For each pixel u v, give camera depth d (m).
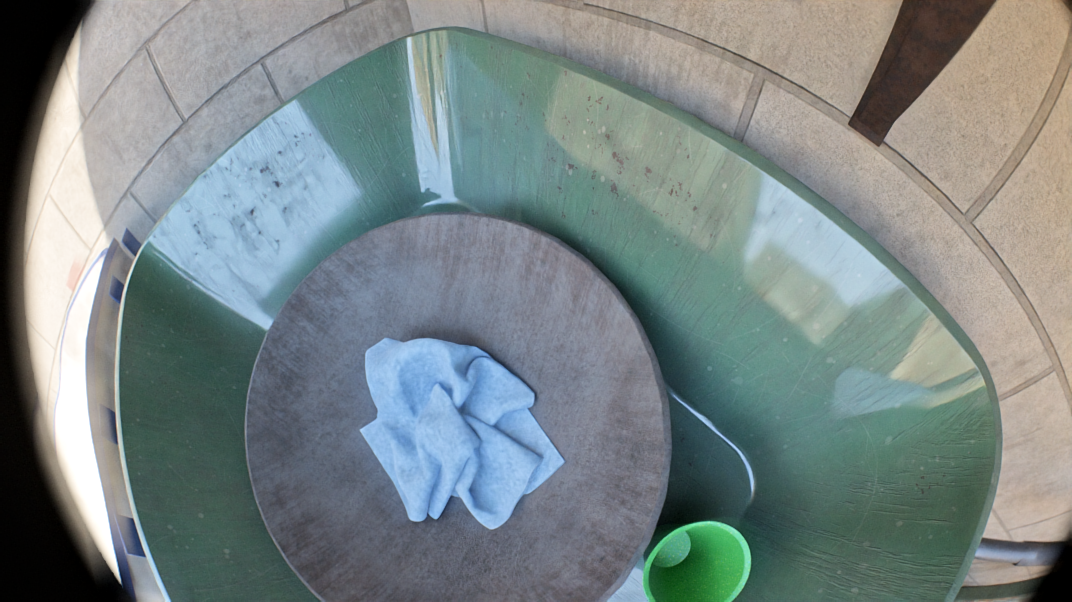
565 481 0.271
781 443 0.268
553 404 0.321
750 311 0.246
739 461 0.303
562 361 0.329
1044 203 0.067
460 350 0.318
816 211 0.180
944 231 0.160
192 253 0.241
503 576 0.208
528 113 0.322
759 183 0.201
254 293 0.333
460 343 0.367
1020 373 0.111
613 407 0.281
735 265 0.240
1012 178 0.089
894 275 0.154
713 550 0.215
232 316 0.306
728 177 0.215
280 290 0.364
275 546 0.157
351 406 0.307
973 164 0.116
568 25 0.326
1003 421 0.132
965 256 0.150
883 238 0.214
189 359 0.209
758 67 0.218
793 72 0.199
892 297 0.158
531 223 0.400
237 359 0.295
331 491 0.236
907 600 0.061
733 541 0.189
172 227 0.207
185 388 0.180
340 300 0.325
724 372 0.289
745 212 0.217
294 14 0.365
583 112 0.275
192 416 0.169
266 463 0.200
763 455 0.287
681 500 0.285
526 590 0.191
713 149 0.213
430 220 0.341
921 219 0.175
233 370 0.277
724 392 0.299
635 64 0.305
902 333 0.158
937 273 0.180
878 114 0.145
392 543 0.223
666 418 0.234
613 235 0.316
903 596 0.067
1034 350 0.094
